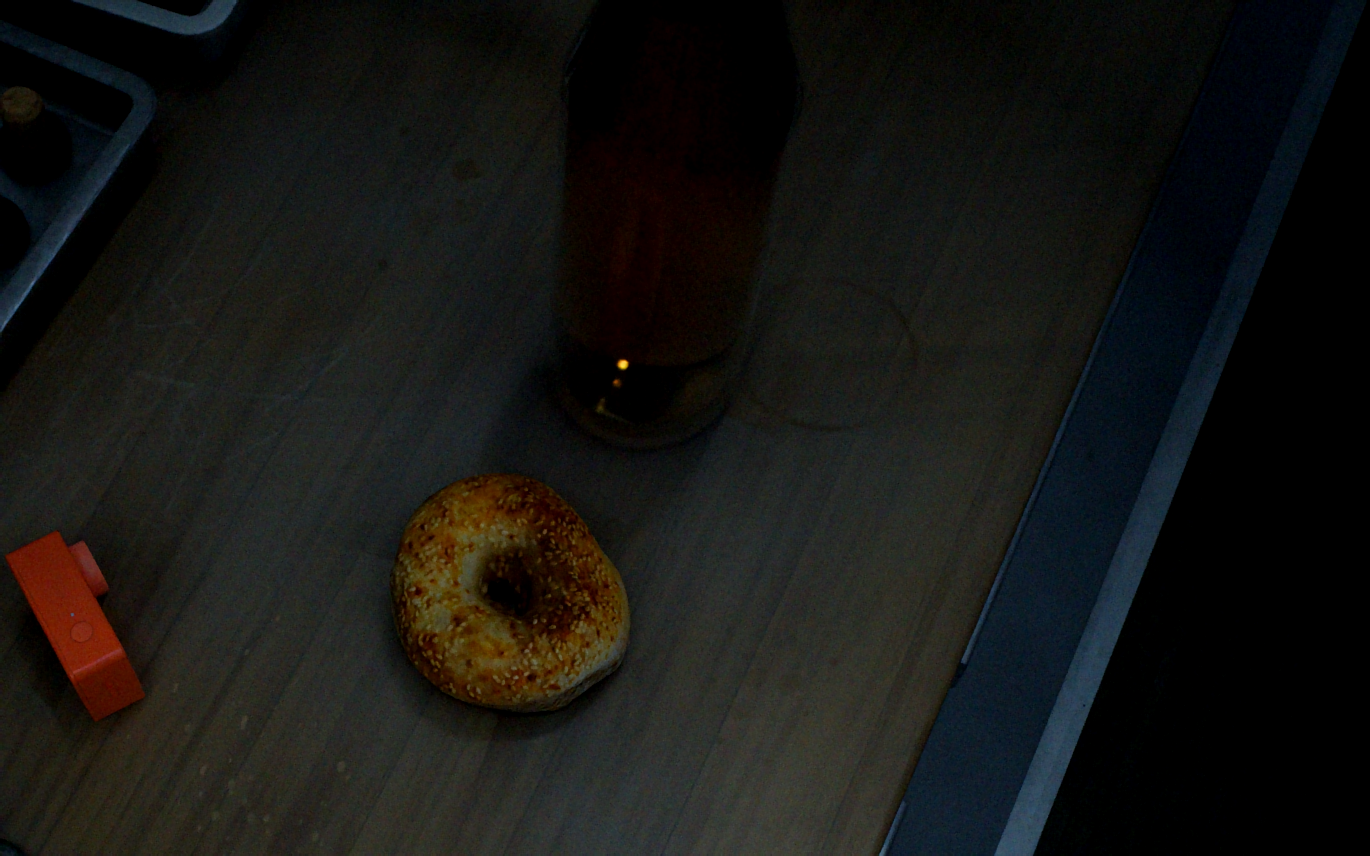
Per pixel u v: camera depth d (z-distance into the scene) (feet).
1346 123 5.740
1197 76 2.380
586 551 2.072
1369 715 5.046
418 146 2.384
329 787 2.073
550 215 2.339
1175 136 2.349
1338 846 4.913
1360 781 4.975
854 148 2.359
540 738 2.085
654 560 2.160
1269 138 5.746
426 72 2.426
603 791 2.060
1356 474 5.305
